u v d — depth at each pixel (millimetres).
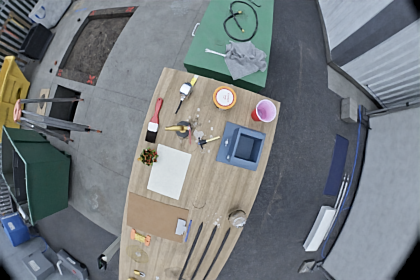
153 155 633
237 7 1054
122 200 1499
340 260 960
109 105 1610
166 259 626
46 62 1716
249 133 587
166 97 714
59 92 1744
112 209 1484
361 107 1613
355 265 621
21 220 991
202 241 642
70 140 1488
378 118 1260
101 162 1542
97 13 1794
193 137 696
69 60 1819
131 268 610
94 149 1557
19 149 758
